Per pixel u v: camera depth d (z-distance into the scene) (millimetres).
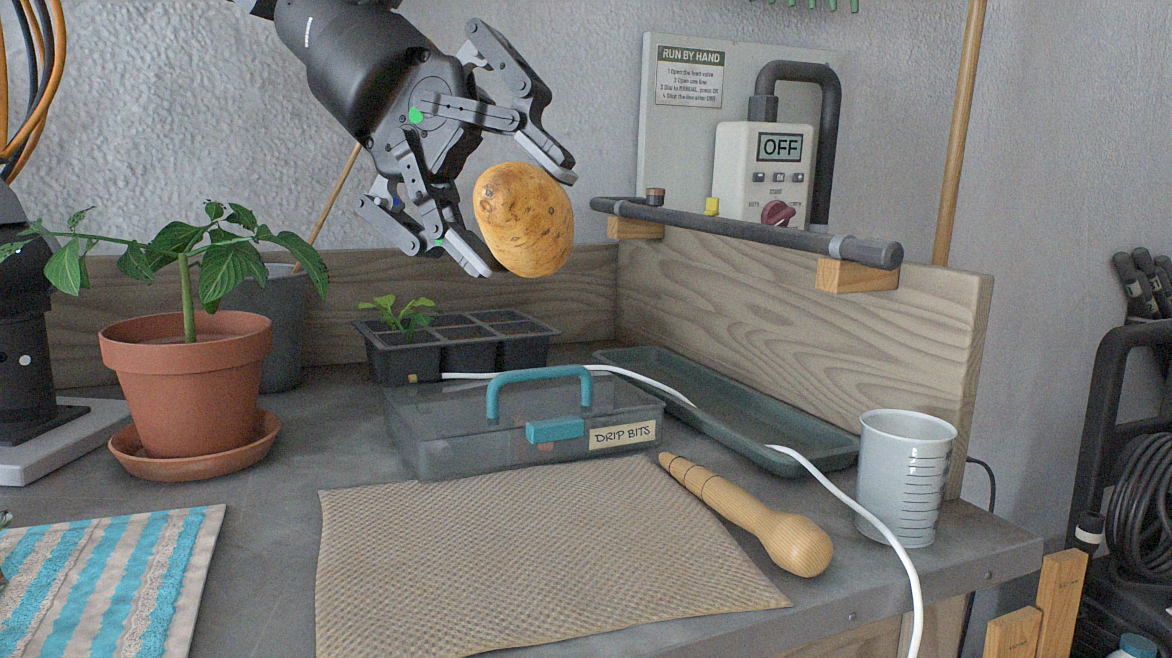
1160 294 1534
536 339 781
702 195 1020
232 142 781
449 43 855
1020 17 1237
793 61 995
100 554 444
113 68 726
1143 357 1615
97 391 732
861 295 609
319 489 543
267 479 556
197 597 406
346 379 791
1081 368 1527
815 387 664
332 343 833
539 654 375
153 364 519
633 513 517
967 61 1119
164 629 379
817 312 654
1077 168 1388
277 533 481
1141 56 1393
